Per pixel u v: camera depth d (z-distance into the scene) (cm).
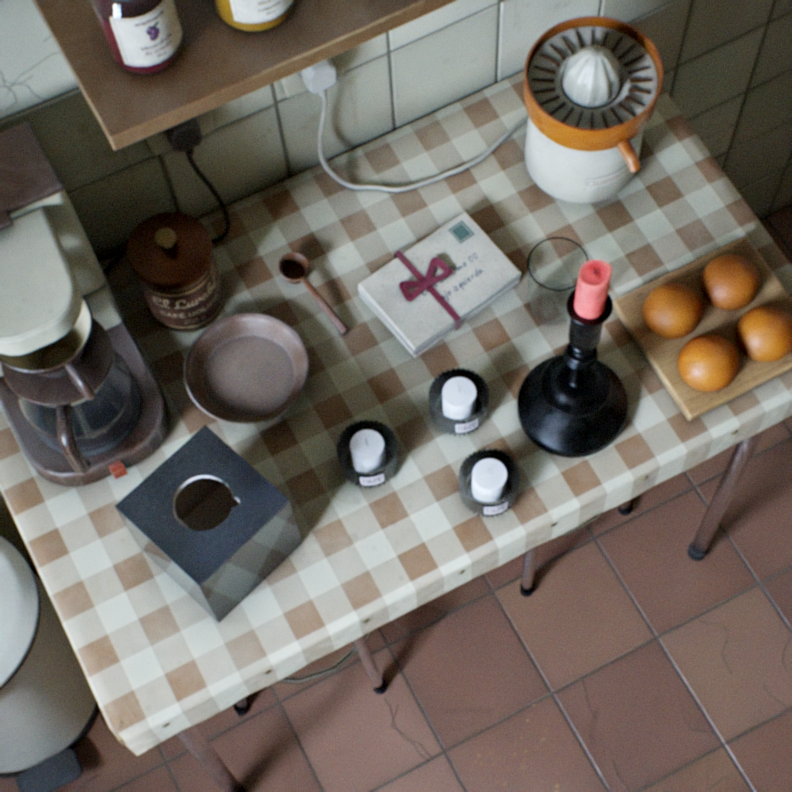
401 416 168.2
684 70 207.7
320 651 161.5
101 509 164.2
